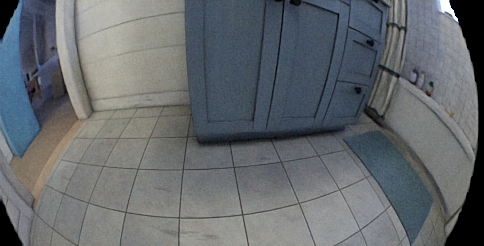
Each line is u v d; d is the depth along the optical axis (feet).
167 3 2.063
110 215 1.134
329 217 1.285
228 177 1.812
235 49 1.426
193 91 1.596
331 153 2.153
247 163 2.010
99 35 2.025
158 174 1.754
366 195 1.416
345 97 1.951
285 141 2.397
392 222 0.915
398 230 0.759
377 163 1.849
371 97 2.904
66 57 1.696
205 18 1.209
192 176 1.789
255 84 1.676
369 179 1.628
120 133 2.343
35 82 3.269
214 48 1.393
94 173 1.542
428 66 1.706
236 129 1.970
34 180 0.839
